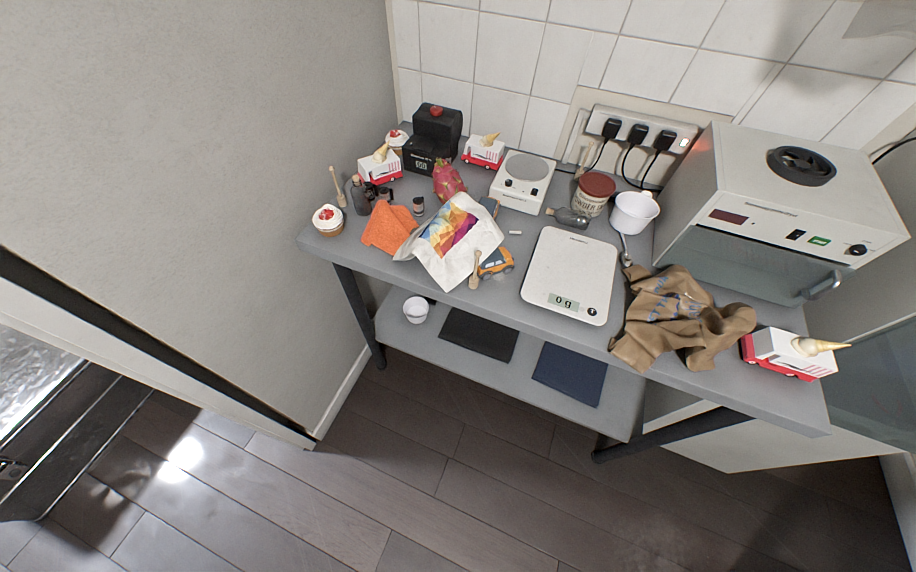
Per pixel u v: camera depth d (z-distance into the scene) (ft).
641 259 2.412
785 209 1.760
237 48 1.686
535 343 4.004
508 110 2.898
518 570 3.557
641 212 2.601
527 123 2.920
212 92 1.644
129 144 1.402
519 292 2.226
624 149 2.789
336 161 2.725
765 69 2.076
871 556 3.689
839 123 2.137
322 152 2.532
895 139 2.104
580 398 3.616
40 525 3.688
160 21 1.363
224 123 1.751
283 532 3.699
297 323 2.965
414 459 4.138
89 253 1.397
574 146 2.933
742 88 2.187
